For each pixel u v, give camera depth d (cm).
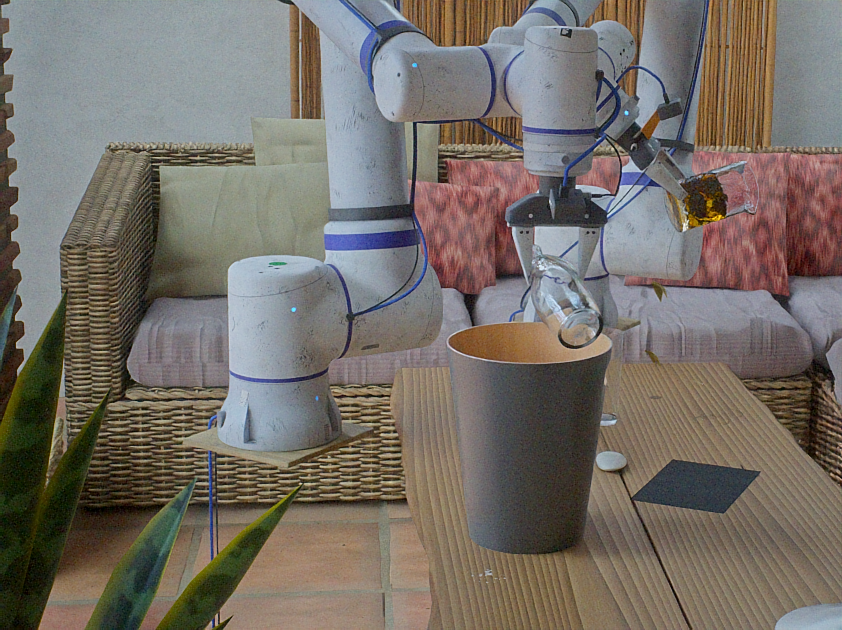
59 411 471.7
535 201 231.1
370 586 358.2
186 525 389.8
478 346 244.2
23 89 466.9
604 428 291.6
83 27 466.3
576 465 233.0
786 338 412.3
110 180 423.3
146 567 177.0
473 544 236.9
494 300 430.2
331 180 280.9
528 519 232.2
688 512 252.3
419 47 231.4
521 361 247.6
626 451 279.6
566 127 227.2
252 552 160.2
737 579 227.6
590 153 231.0
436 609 215.2
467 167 457.2
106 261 381.9
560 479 231.9
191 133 476.6
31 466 144.8
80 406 387.4
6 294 395.2
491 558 232.1
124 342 395.8
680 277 346.0
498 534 233.7
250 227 424.8
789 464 275.6
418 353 397.1
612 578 226.4
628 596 220.7
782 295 458.2
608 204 348.8
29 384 140.4
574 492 234.3
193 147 453.3
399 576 363.9
